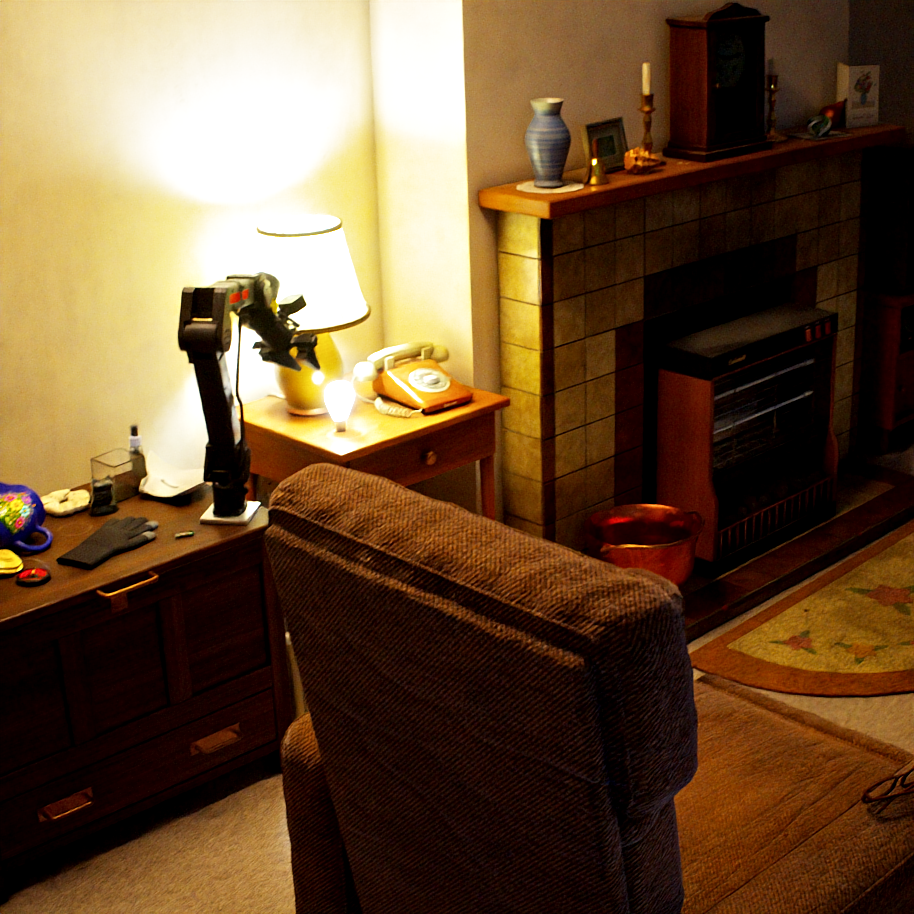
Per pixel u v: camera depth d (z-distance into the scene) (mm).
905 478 4441
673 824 1728
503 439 3695
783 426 4082
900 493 4337
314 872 2224
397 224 3632
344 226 3610
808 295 4206
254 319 3074
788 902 1755
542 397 3564
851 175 4220
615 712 1581
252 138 3372
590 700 1572
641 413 3823
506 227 3496
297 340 3137
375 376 3453
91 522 2996
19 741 2722
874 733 3230
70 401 3222
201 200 3322
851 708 3333
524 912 1846
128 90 3130
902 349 4649
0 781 2704
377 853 2064
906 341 4659
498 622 1641
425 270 3605
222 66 3271
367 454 3230
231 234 3399
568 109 3586
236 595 2990
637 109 3750
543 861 1760
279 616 3067
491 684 1674
